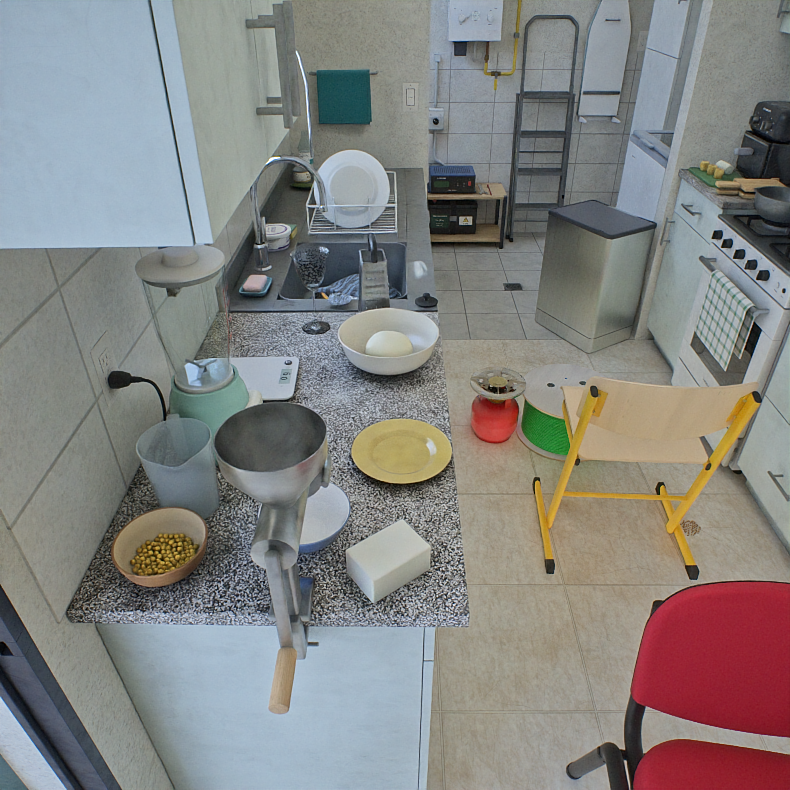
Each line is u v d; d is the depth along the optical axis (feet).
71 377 3.067
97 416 3.335
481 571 6.853
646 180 10.492
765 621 3.597
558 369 8.846
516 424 8.584
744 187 8.039
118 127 1.758
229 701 3.734
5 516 2.539
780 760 3.856
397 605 3.029
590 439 6.421
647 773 3.802
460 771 5.146
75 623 3.120
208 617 3.012
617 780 3.828
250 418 2.725
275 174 8.063
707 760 3.845
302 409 2.714
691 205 8.935
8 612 2.576
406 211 7.711
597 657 5.985
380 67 8.541
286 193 8.352
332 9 8.146
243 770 4.257
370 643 3.366
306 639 3.120
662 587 6.644
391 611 3.002
